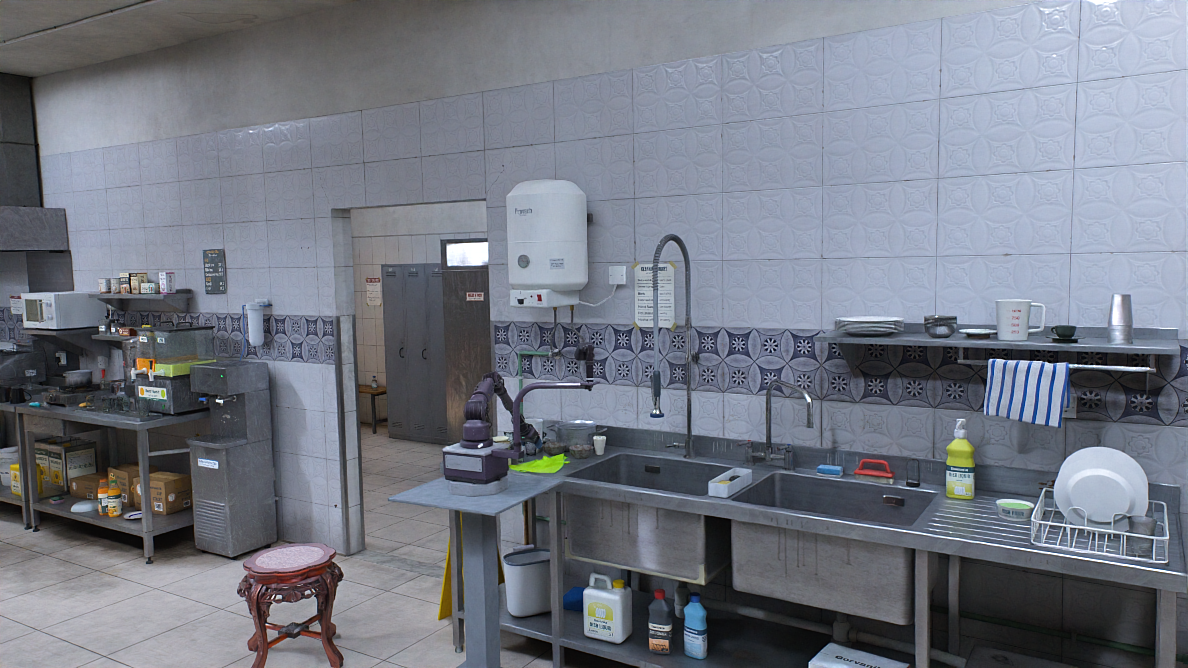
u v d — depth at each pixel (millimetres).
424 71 4679
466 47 4510
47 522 6259
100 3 4912
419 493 3379
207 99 5700
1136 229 3008
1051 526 2880
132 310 6385
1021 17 3139
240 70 5496
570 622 3841
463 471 3345
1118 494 2682
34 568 5314
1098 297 3084
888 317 3420
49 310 6263
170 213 6031
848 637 3397
